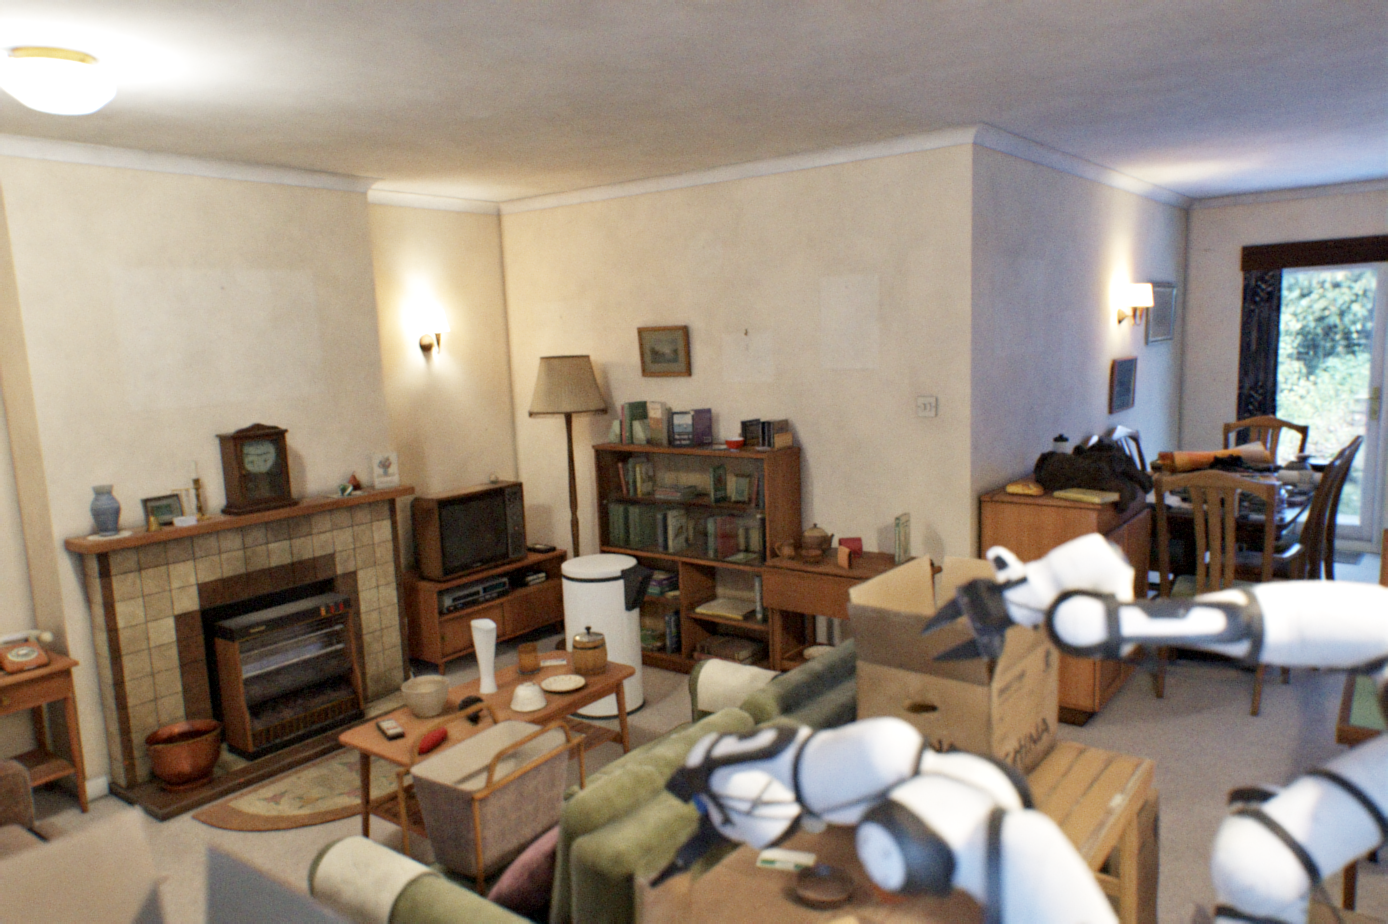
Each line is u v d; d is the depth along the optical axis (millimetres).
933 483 4322
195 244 4076
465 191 5187
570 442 5309
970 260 4081
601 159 4389
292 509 4252
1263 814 1356
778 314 4681
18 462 3832
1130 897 2213
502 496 5332
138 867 1051
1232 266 7051
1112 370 5834
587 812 1876
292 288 4422
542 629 5858
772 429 4575
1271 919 1396
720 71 2973
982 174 4117
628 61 2823
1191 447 7377
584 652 3768
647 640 5170
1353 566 6556
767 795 1396
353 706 4444
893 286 4304
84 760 3864
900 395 4358
